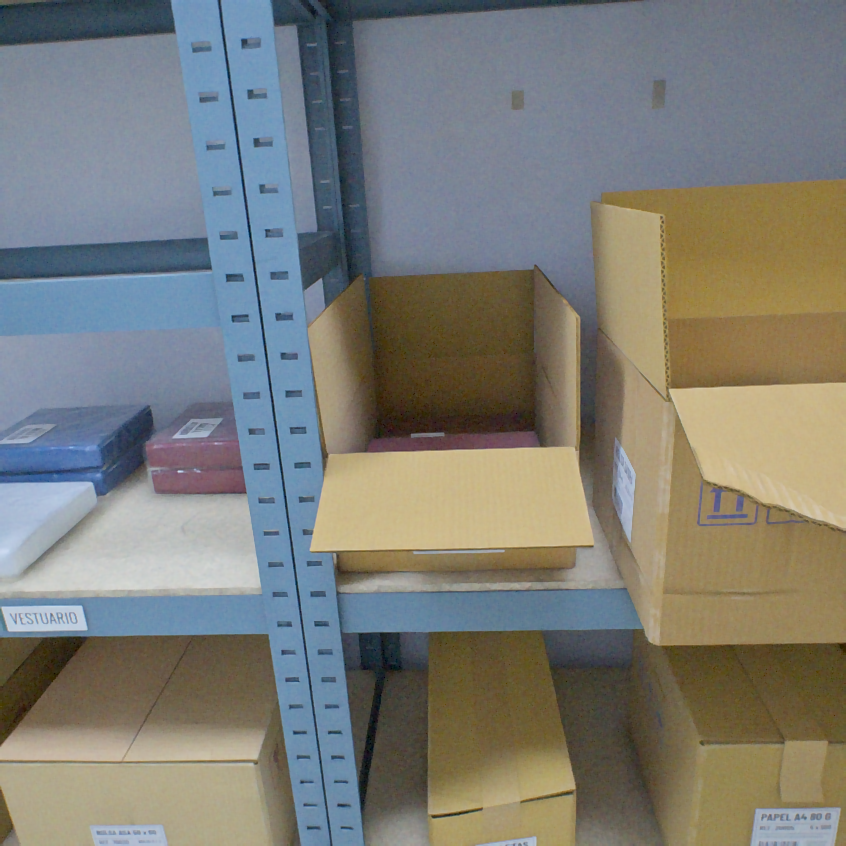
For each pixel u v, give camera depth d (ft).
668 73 3.425
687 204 2.548
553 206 3.664
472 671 3.562
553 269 3.775
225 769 2.912
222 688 3.314
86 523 3.058
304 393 2.217
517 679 3.483
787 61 3.381
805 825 2.786
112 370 4.104
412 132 3.577
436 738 3.229
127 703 3.257
